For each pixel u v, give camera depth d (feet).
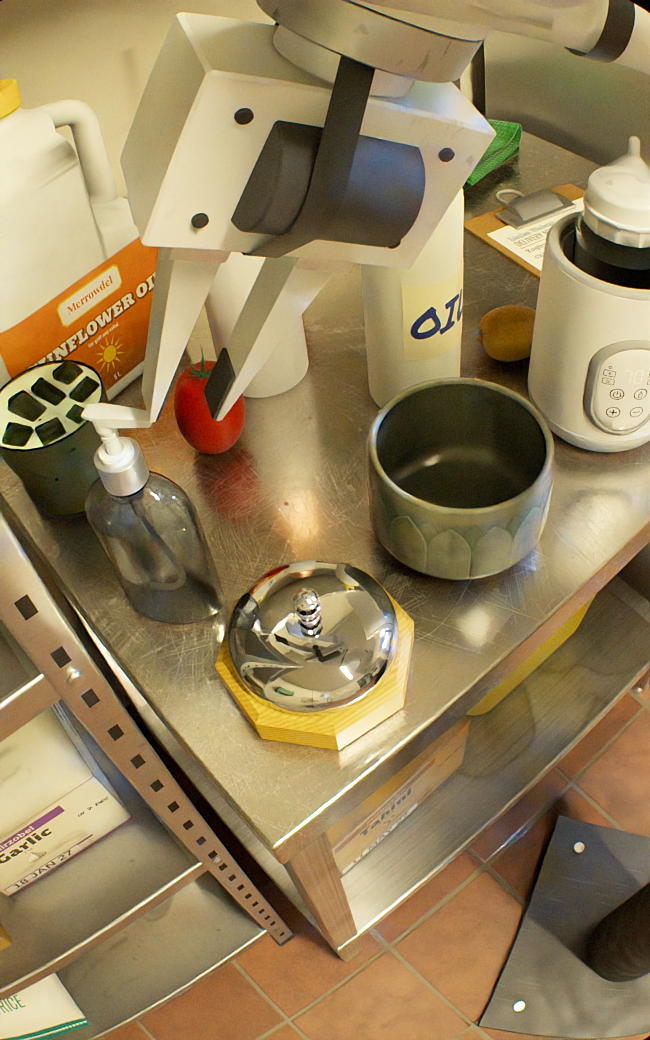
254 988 3.737
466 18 0.538
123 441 1.420
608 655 3.988
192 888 3.680
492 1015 3.466
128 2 2.040
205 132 0.770
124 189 2.548
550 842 4.041
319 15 0.683
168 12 2.165
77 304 1.927
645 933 2.738
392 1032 3.511
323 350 2.248
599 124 2.779
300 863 1.976
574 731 3.762
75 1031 3.175
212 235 0.903
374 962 3.781
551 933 3.718
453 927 3.860
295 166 0.791
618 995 3.396
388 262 1.036
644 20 0.433
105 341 2.066
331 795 1.493
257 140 0.801
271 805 1.490
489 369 2.147
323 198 0.821
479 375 2.136
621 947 3.051
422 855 3.477
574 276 1.588
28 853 2.263
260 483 1.974
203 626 1.745
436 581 1.761
